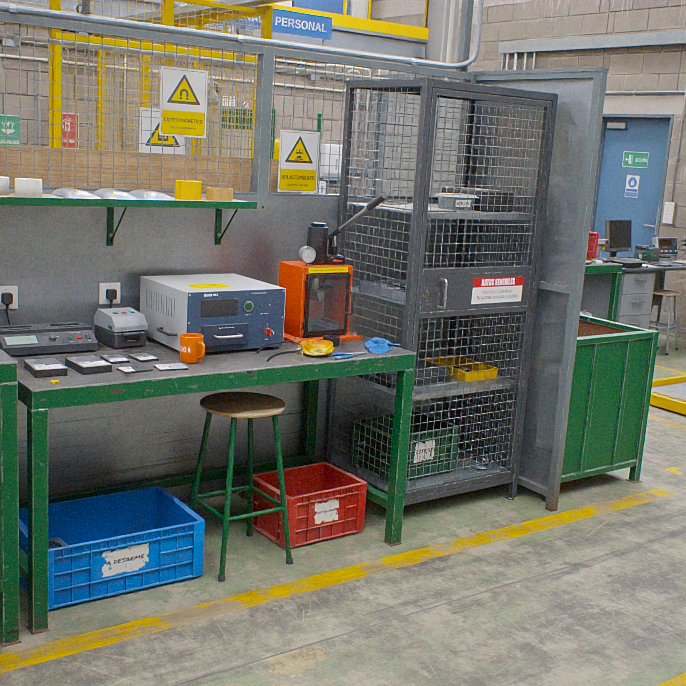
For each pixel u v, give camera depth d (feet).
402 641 10.206
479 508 14.181
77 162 11.769
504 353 14.957
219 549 12.196
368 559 12.182
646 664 10.055
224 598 10.903
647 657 10.199
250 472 12.334
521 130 13.233
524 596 11.433
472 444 15.357
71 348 10.953
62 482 12.215
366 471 14.071
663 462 16.945
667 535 13.599
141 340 11.482
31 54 25.907
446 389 13.641
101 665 9.381
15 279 11.344
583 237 13.407
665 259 27.732
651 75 29.522
